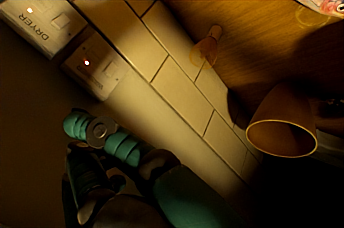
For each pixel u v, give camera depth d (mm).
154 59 474
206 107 574
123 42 426
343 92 509
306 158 770
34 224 301
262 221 711
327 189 873
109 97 401
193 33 555
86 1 384
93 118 113
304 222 923
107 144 101
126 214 76
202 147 558
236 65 578
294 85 530
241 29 492
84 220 82
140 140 102
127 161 95
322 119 599
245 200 660
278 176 811
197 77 567
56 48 321
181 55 533
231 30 504
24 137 306
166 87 487
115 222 75
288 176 870
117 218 76
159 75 477
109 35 407
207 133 563
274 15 439
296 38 456
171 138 490
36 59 328
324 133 625
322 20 410
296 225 865
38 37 307
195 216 72
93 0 394
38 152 315
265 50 508
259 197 707
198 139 551
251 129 551
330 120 590
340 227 982
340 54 444
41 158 317
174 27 529
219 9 477
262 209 720
